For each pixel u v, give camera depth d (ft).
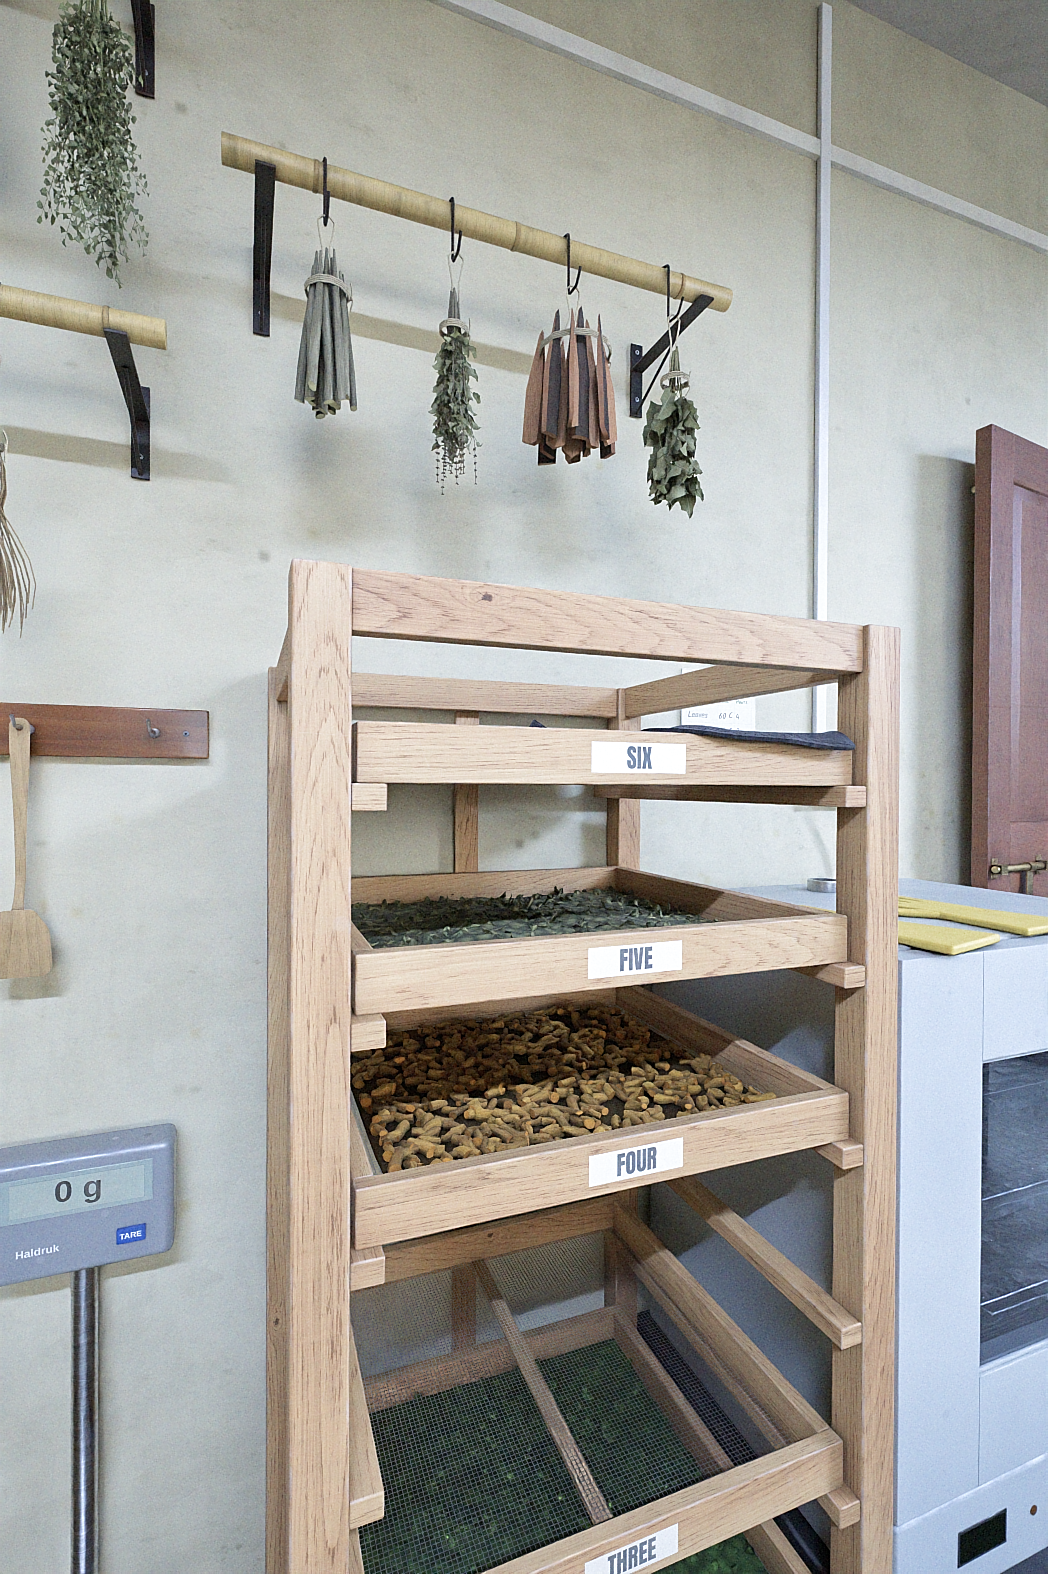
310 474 3.611
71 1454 3.101
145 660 3.349
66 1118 3.250
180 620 3.401
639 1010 3.715
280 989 3.430
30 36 3.164
